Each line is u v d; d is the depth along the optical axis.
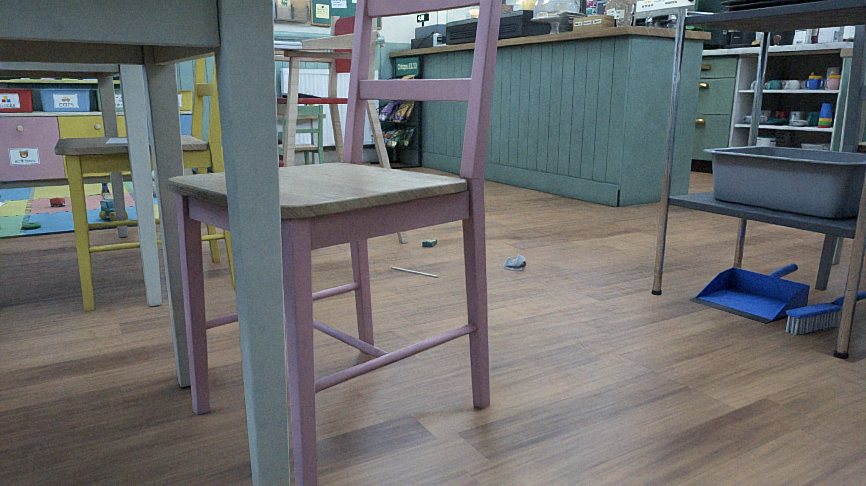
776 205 1.620
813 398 1.255
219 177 1.086
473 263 1.123
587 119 3.446
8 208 3.160
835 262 2.229
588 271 2.137
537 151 3.839
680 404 1.229
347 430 1.128
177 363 1.278
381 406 1.215
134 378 1.327
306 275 0.865
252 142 0.676
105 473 0.998
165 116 1.156
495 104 4.152
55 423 1.147
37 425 1.140
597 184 3.417
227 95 0.657
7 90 3.717
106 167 1.685
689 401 1.241
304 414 0.901
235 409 1.201
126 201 3.376
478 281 1.132
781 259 2.304
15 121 3.740
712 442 1.096
